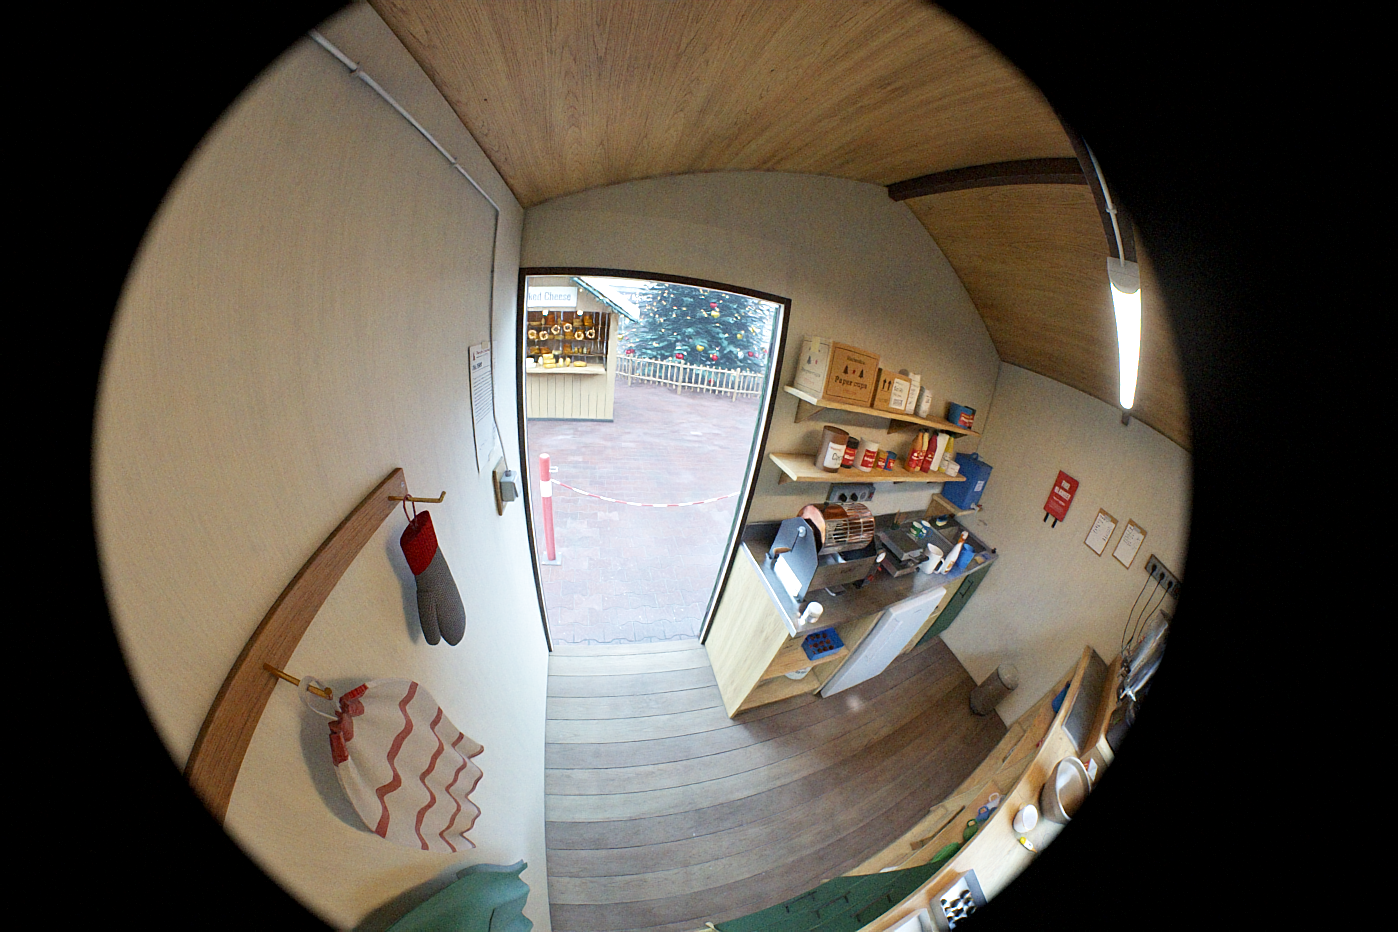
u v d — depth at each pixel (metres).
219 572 0.081
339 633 0.209
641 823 0.875
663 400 7.966
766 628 1.215
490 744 0.560
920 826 0.492
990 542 1.434
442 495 0.335
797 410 1.265
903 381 1.045
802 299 1.061
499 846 0.375
